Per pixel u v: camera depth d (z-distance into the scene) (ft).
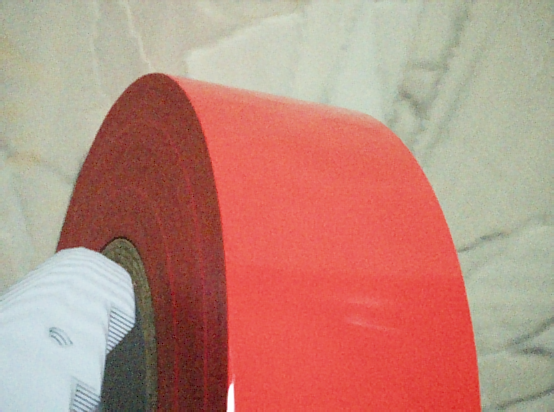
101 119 0.402
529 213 0.477
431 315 0.259
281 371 0.237
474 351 0.259
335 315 0.248
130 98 0.348
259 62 0.405
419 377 0.250
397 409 0.245
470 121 0.442
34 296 0.235
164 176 0.299
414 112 0.433
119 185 0.345
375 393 0.244
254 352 0.236
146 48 0.391
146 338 0.294
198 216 0.267
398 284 0.260
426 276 0.264
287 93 0.415
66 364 0.224
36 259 0.428
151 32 0.388
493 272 0.490
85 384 0.223
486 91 0.436
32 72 0.385
